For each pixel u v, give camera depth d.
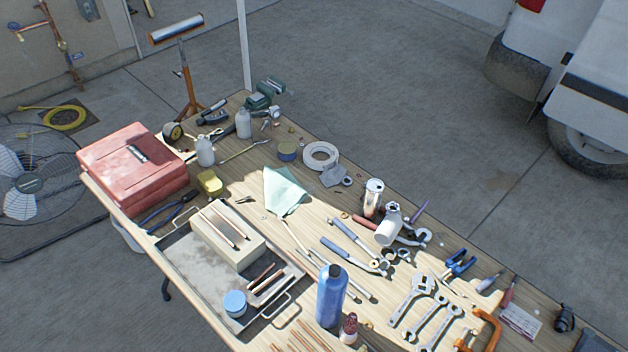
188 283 1.213
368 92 3.110
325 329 1.163
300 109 2.952
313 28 3.692
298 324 1.170
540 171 2.633
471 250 1.351
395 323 1.175
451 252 1.343
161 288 1.913
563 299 2.063
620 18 1.899
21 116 2.797
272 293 1.214
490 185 2.540
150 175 1.374
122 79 3.105
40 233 2.205
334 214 1.426
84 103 2.909
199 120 1.681
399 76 3.258
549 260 2.206
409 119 2.922
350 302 1.218
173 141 1.609
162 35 2.060
